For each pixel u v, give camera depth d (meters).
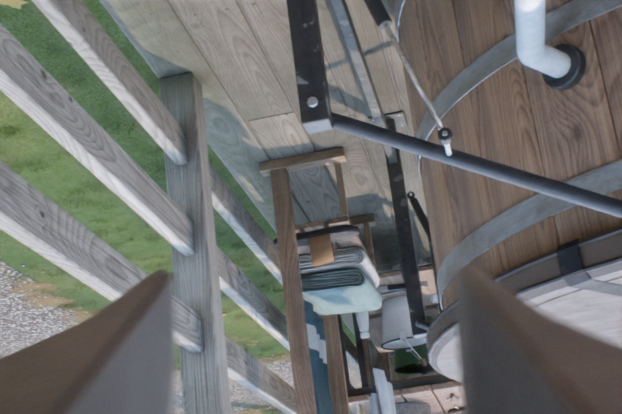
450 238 1.969
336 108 2.986
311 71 1.557
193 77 2.691
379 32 2.618
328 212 3.770
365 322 3.947
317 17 1.610
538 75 1.752
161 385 0.145
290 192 3.264
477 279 0.148
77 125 1.898
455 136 1.938
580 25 1.707
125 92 2.225
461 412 4.145
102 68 2.119
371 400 3.425
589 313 1.799
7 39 1.660
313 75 1.554
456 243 1.933
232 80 2.758
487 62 1.848
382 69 2.796
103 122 2.887
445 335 1.905
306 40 1.574
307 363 3.055
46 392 0.105
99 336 0.124
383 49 2.702
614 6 1.671
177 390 6.367
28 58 1.730
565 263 1.607
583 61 1.685
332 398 3.657
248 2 2.416
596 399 0.101
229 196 2.988
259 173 3.363
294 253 3.167
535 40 1.571
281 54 2.660
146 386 0.135
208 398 2.413
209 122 2.976
